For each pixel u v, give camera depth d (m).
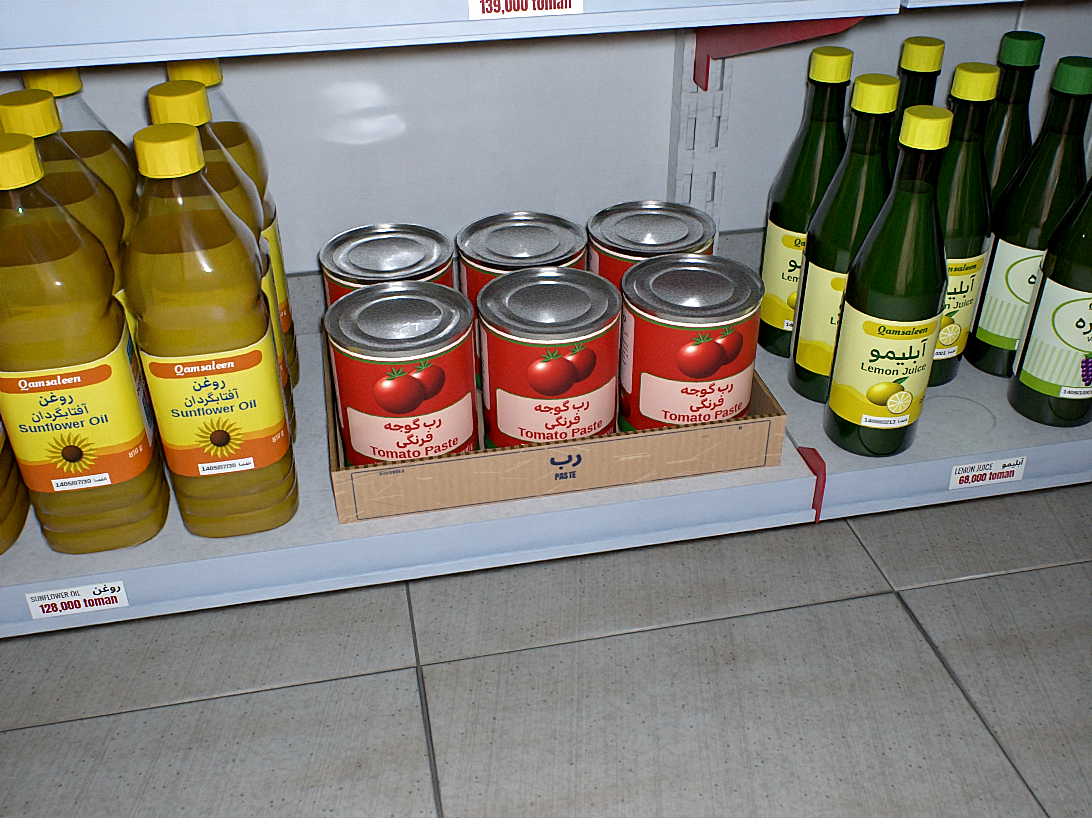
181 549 0.723
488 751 0.780
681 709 0.810
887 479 0.797
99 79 0.842
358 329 0.719
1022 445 0.813
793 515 0.788
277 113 0.883
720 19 0.578
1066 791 0.747
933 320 0.739
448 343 0.703
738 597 0.909
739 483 0.777
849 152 0.774
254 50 0.539
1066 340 0.788
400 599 0.912
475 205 0.961
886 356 0.748
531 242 0.829
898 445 0.797
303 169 0.912
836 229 0.786
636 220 0.862
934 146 0.685
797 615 0.891
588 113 0.936
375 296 0.758
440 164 0.934
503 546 0.758
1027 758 0.770
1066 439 0.819
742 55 0.936
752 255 1.046
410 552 0.744
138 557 0.717
